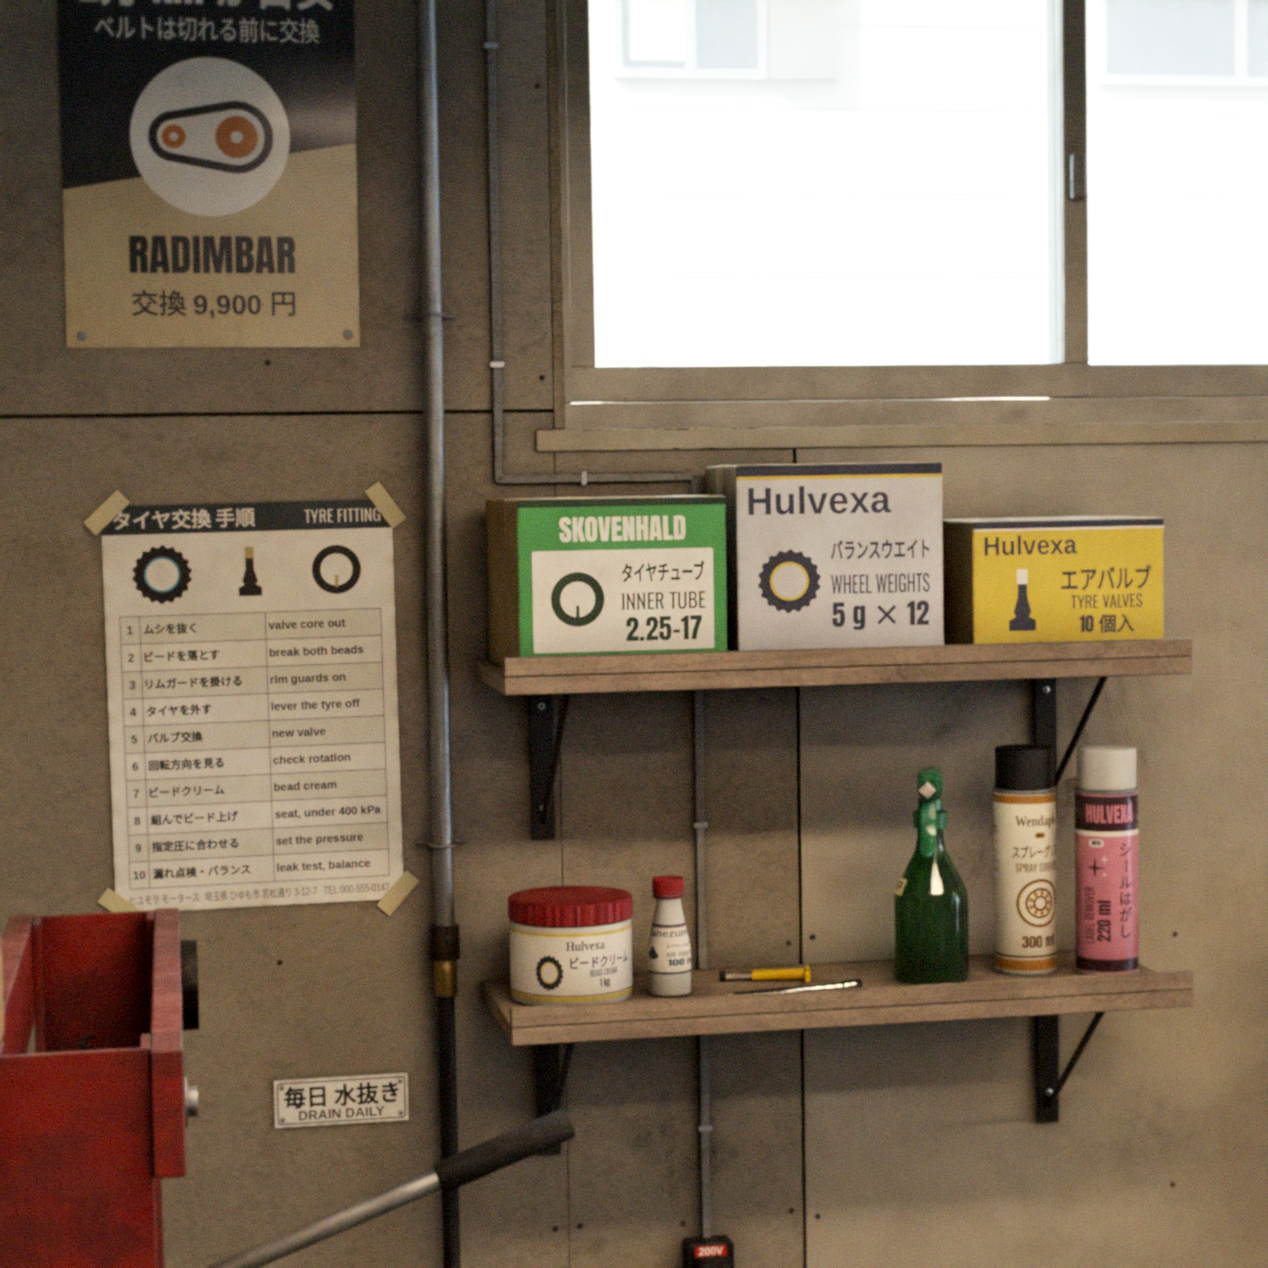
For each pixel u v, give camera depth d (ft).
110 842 8.478
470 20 8.547
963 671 8.161
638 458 8.741
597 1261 8.872
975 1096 9.100
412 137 8.532
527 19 8.582
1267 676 9.220
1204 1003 9.245
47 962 6.687
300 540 8.532
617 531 8.028
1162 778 9.166
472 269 8.594
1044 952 8.643
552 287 8.648
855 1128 9.022
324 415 8.532
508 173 8.599
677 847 8.843
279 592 8.528
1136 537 8.376
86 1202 5.057
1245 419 9.249
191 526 8.461
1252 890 9.256
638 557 8.045
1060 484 9.032
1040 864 8.619
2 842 8.412
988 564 8.247
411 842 8.667
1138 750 9.143
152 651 8.460
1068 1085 9.164
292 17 8.431
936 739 8.998
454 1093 8.618
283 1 8.422
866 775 8.957
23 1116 5.025
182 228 8.402
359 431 8.557
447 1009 8.590
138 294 8.387
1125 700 9.123
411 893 8.677
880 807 8.973
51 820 8.438
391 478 8.586
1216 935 9.239
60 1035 6.704
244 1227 8.633
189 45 8.373
